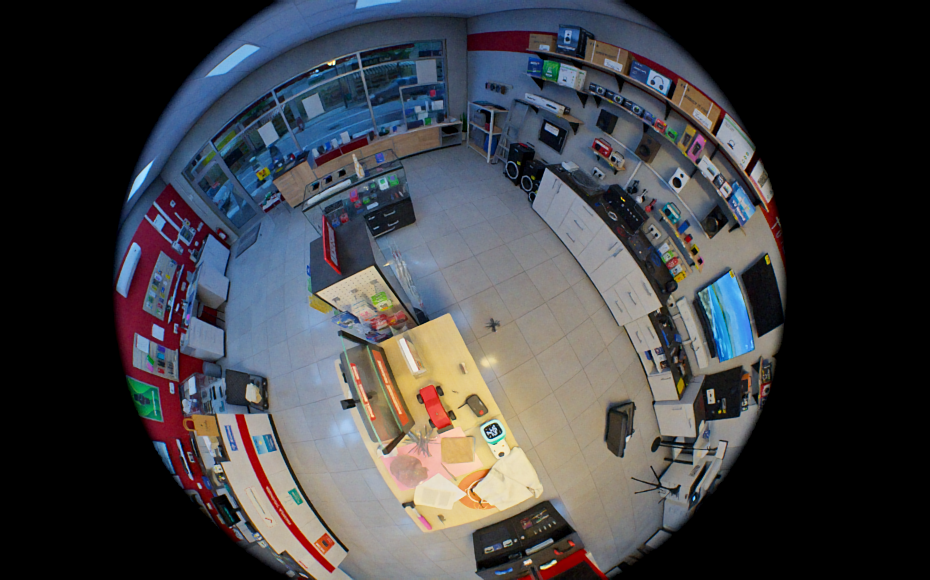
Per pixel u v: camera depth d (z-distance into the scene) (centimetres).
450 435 77.2
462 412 82.4
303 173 260.0
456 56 201.8
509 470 66.0
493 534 82.9
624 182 144.9
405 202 223.2
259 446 96.5
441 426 72.6
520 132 239.7
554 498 105.0
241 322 205.4
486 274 226.8
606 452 121.6
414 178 314.6
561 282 218.9
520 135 258.1
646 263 130.9
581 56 66.9
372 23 87.3
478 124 294.2
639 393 146.6
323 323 206.0
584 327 193.1
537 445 142.0
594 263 195.7
